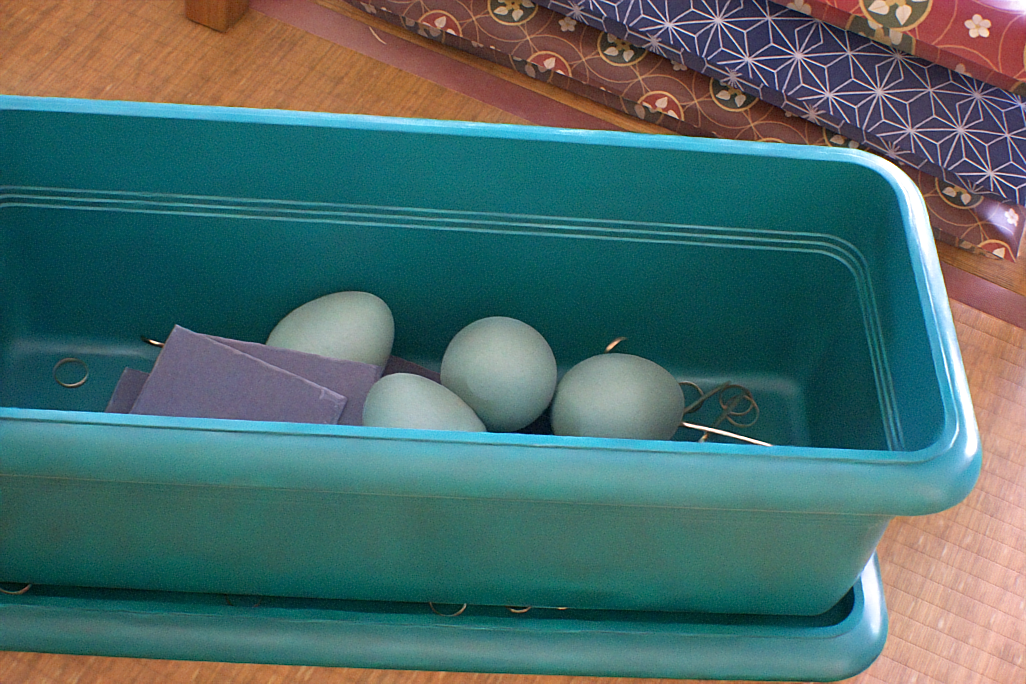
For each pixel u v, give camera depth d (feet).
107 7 3.935
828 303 3.277
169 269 3.190
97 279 3.201
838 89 3.535
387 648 2.973
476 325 3.112
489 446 2.613
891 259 3.038
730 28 3.593
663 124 3.833
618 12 3.650
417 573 2.926
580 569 2.927
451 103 3.860
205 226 3.116
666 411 3.139
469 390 3.057
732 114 3.741
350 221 3.125
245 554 2.870
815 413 3.329
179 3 3.968
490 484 2.610
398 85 3.877
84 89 3.766
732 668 3.036
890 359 3.011
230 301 3.251
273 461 2.572
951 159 3.487
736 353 3.388
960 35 3.399
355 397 3.080
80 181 3.048
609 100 3.843
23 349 3.274
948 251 3.756
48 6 3.917
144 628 2.934
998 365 3.572
